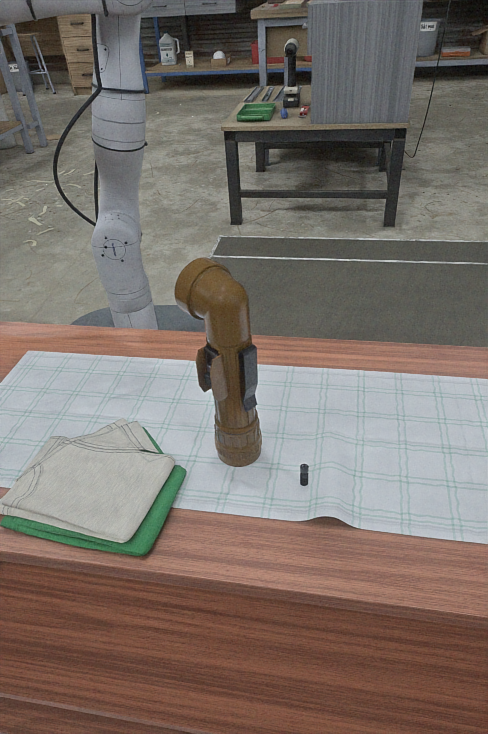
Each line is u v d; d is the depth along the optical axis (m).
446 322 1.727
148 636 0.790
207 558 0.451
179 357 0.684
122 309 1.085
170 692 0.728
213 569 0.443
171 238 2.467
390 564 0.437
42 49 5.697
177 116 4.412
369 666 0.739
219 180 3.075
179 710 0.710
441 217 2.477
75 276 2.217
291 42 2.431
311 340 0.697
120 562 0.453
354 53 2.030
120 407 0.611
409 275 1.987
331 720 0.690
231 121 2.334
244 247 2.262
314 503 0.483
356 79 2.084
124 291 1.059
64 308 2.012
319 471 0.511
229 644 0.774
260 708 0.706
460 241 2.186
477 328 1.690
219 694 0.722
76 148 3.803
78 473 0.512
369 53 2.022
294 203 2.724
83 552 0.463
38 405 0.623
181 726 0.695
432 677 0.724
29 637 0.799
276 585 0.429
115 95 0.859
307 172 3.097
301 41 2.843
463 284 1.912
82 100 5.178
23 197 3.036
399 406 0.586
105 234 0.981
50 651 0.781
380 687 0.718
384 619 0.790
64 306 2.024
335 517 0.463
